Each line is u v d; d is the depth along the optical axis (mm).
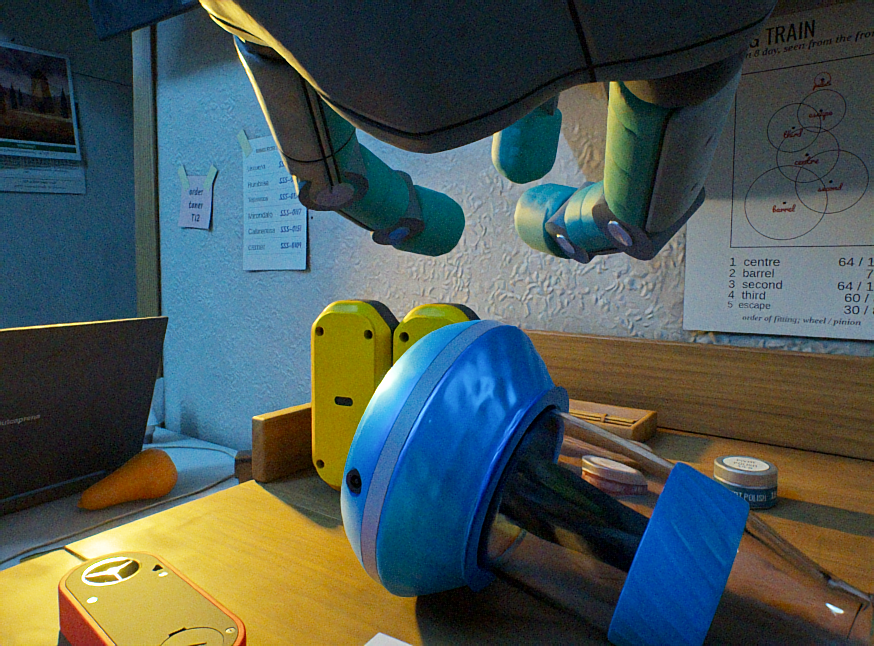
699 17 72
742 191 599
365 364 426
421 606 304
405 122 77
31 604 301
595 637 280
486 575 294
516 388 275
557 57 74
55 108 2040
